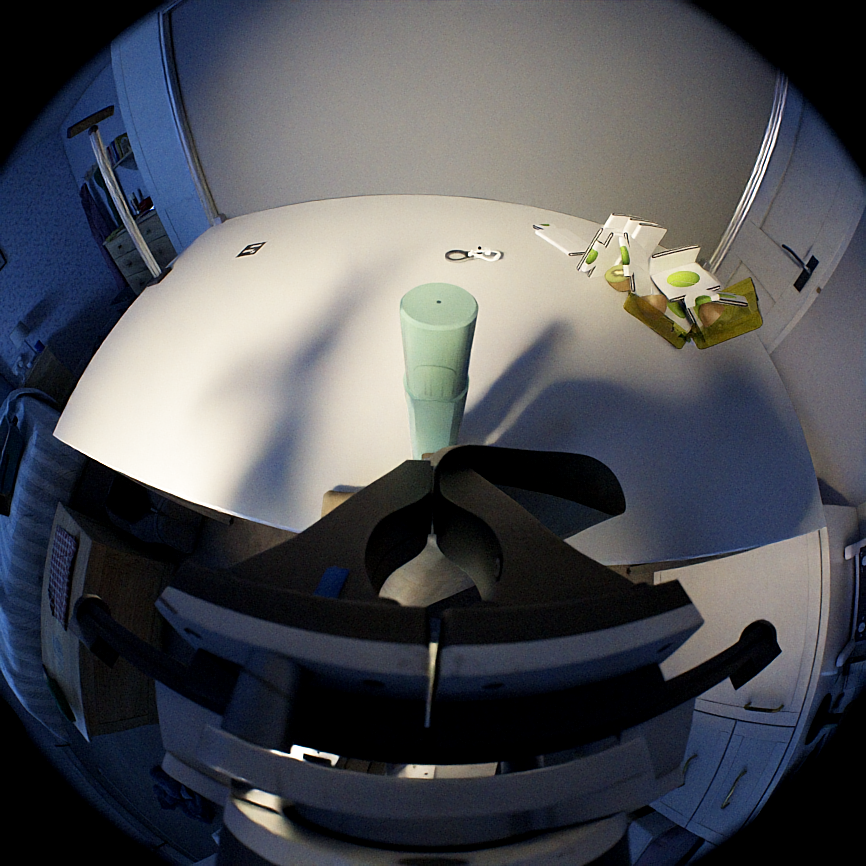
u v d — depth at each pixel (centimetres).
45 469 44.2
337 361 31.6
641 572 78.0
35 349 82.3
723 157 24.2
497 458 12.7
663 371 32.0
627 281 36.4
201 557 87.8
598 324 35.6
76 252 94.5
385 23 17.7
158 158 48.6
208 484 24.4
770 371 34.9
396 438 27.1
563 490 16.1
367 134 45.3
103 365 34.5
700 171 31.8
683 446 26.6
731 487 23.8
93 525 59.5
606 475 13.8
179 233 86.2
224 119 33.8
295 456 26.1
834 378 30.2
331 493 23.3
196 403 29.2
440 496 8.2
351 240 46.5
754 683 20.1
